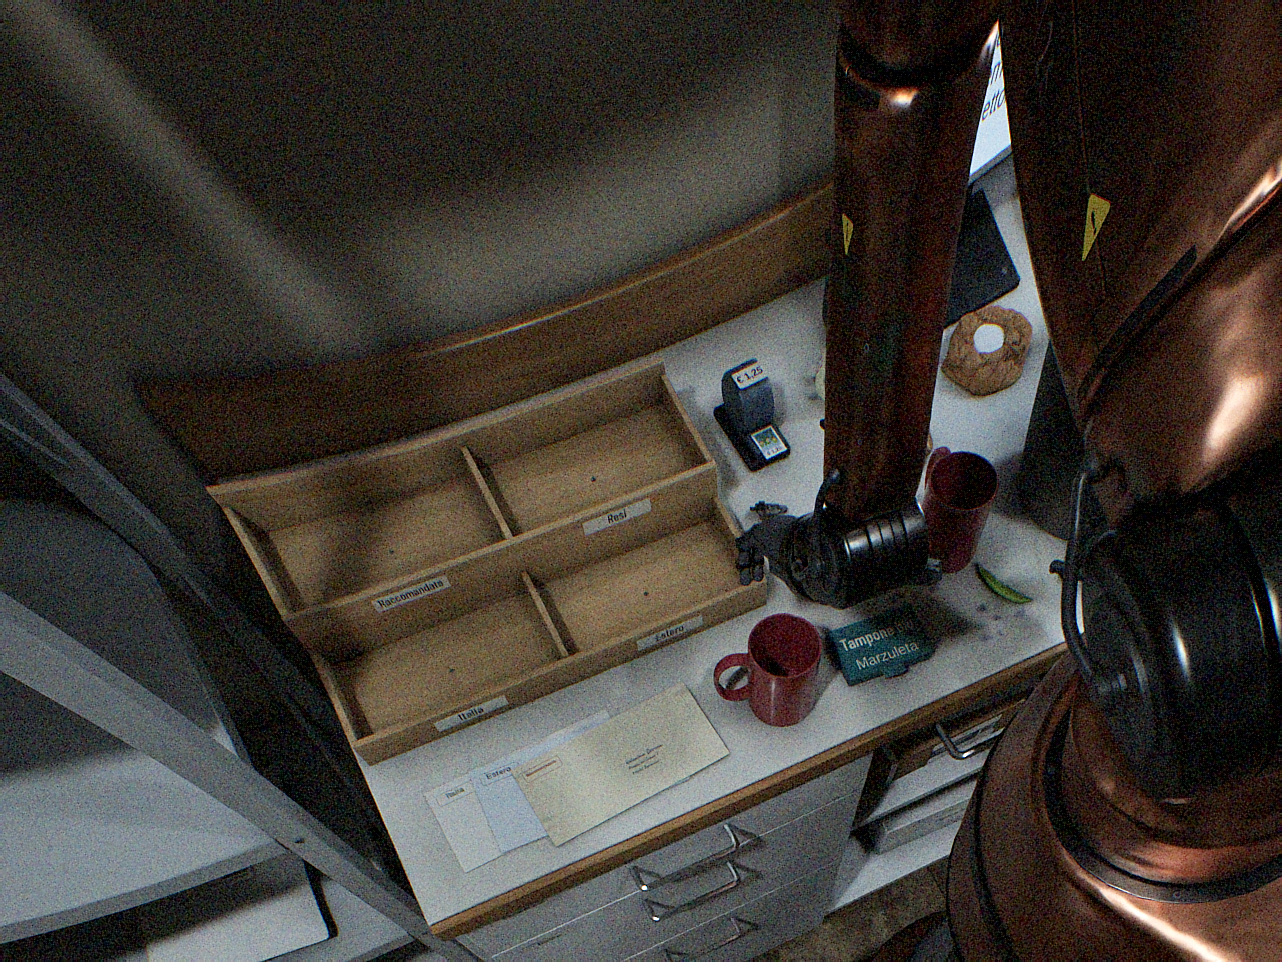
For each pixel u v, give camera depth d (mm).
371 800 1657
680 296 1054
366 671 951
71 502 991
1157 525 287
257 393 962
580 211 969
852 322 469
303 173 885
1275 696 281
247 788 814
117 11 826
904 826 1659
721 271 1057
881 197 429
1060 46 314
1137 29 291
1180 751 294
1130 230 294
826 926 1842
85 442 982
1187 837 380
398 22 858
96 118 850
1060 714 494
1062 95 314
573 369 1061
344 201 901
